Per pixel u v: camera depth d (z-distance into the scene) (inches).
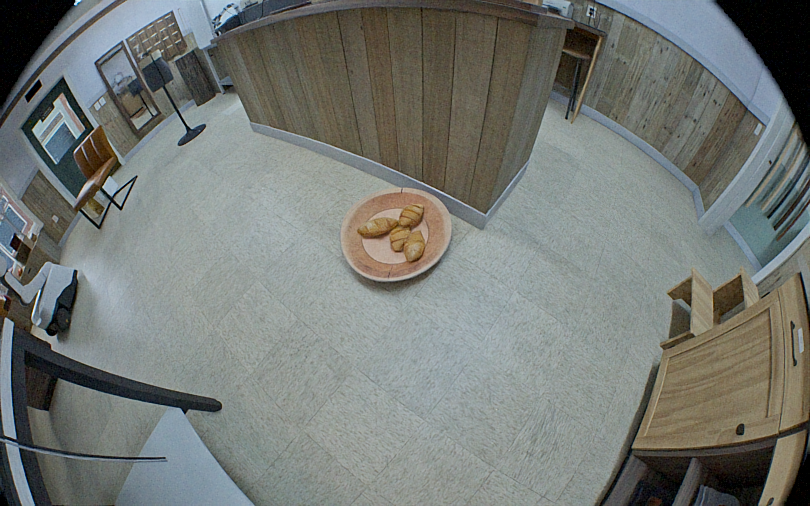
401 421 33.70
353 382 36.22
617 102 53.16
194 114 90.31
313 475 30.94
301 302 41.70
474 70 22.48
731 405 10.81
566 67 56.08
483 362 36.22
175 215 54.98
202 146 69.91
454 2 14.95
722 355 15.62
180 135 80.49
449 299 40.42
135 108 69.37
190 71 74.80
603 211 46.71
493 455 30.83
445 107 29.60
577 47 46.57
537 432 31.44
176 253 49.05
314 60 32.84
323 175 54.03
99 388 14.38
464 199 42.27
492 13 14.31
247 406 35.17
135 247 52.48
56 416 30.76
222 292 43.59
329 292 42.10
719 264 39.37
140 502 19.55
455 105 28.40
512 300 39.70
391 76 29.52
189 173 63.05
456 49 21.13
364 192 50.73
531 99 26.52
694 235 43.67
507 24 15.21
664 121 43.80
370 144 45.23
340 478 30.73
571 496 26.56
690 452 14.05
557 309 38.56
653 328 35.37
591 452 28.93
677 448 16.37
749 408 7.70
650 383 31.55
